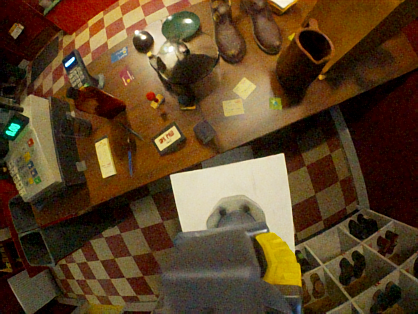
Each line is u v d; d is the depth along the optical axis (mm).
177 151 492
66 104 539
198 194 439
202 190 438
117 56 532
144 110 510
